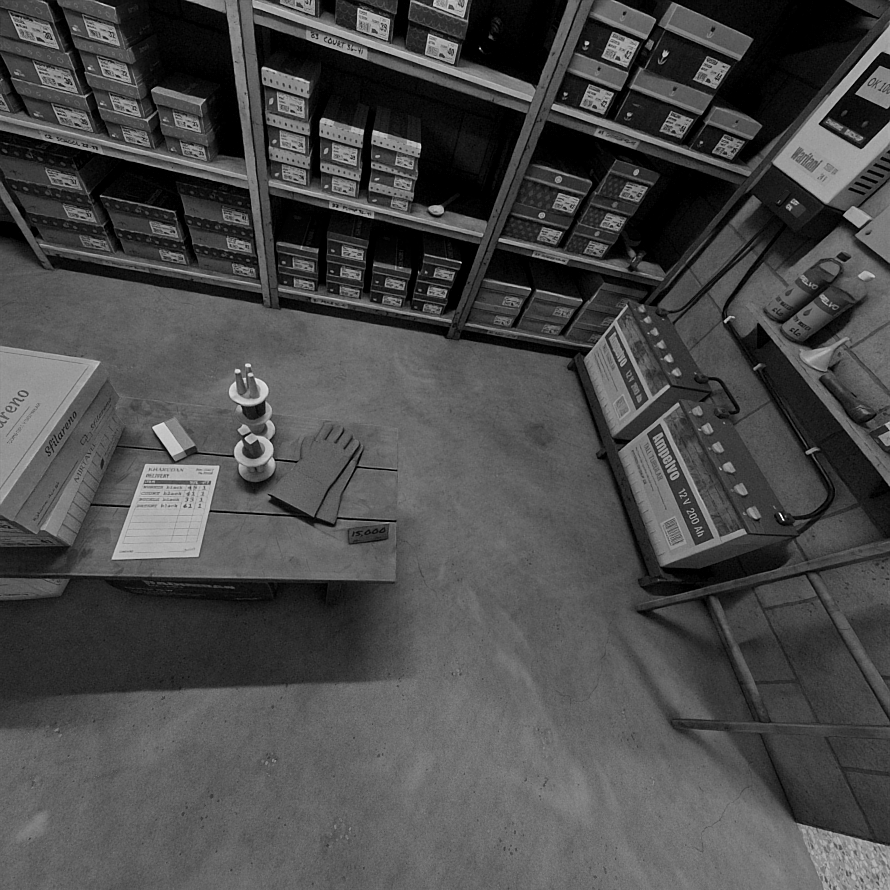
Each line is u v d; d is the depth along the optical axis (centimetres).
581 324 199.4
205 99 123.1
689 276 174.6
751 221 149.1
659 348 156.9
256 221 147.9
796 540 123.0
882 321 108.7
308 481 89.2
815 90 132.1
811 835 114.2
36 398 66.2
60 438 66.0
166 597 106.8
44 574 69.6
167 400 140.5
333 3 122.6
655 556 144.6
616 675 126.0
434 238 173.4
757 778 119.3
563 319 197.0
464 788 100.0
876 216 112.5
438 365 187.8
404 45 115.1
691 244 175.4
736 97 153.9
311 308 187.7
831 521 114.9
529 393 193.2
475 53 135.0
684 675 131.8
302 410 153.0
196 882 80.3
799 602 120.4
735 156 138.5
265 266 163.3
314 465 91.5
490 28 130.3
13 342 138.0
